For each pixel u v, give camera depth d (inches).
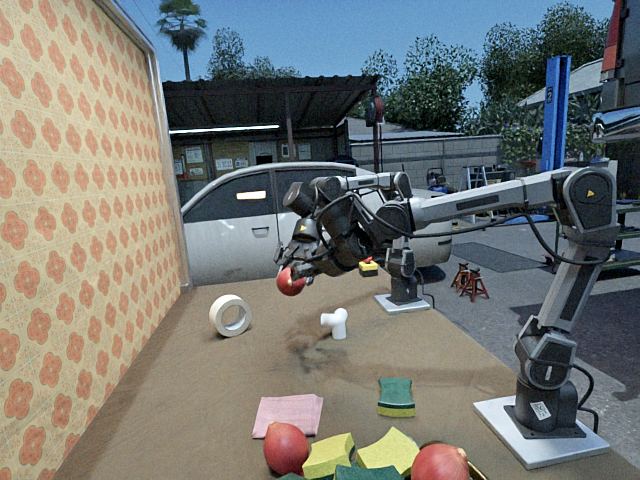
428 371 31.80
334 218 23.36
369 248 24.15
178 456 24.03
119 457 24.30
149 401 30.38
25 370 21.61
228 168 338.27
